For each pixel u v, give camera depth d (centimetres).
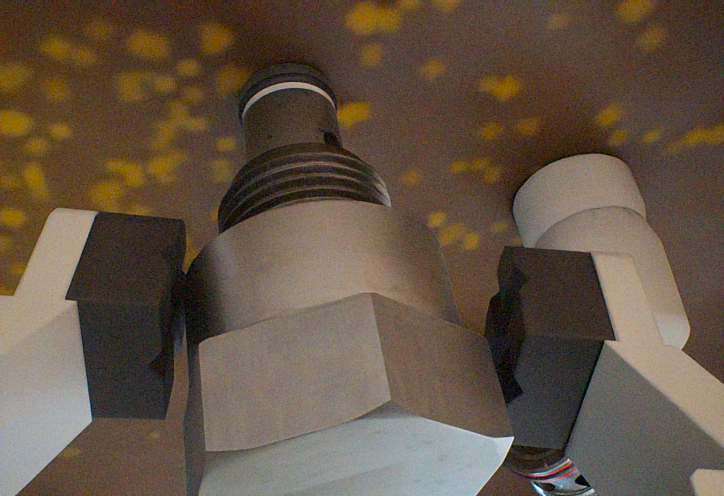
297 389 8.9
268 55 12.7
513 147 15.0
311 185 11.1
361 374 8.8
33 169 13.7
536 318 9.9
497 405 9.8
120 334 9.8
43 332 9.2
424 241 10.6
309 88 12.6
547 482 20.2
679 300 14.3
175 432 21.3
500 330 11.3
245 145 12.6
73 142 13.4
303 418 8.8
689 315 20.6
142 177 14.3
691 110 15.0
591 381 10.1
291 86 12.5
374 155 14.7
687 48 13.8
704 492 8.2
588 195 14.9
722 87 14.6
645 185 16.4
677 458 9.2
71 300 9.5
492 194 15.9
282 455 9.0
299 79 12.6
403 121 14.1
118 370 10.2
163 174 14.2
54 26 11.8
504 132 14.7
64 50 12.0
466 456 9.7
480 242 17.0
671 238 17.9
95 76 12.5
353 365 8.9
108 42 12.1
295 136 12.0
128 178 14.1
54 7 11.5
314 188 10.9
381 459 9.5
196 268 10.6
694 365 9.5
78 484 22.8
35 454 9.9
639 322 10.0
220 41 12.3
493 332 11.4
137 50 12.2
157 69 12.6
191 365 10.3
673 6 13.1
